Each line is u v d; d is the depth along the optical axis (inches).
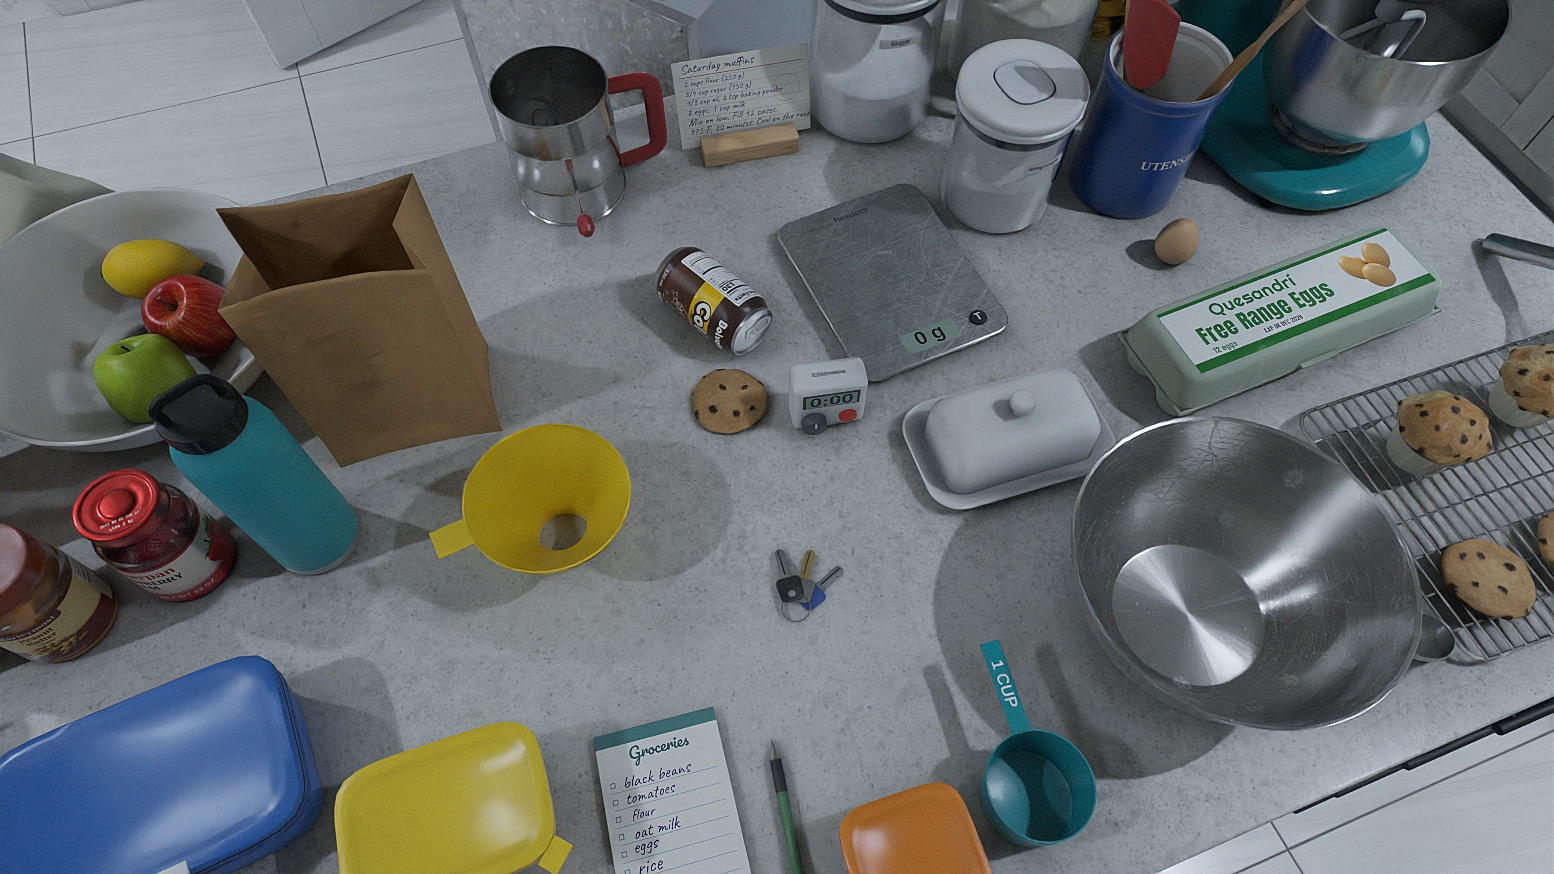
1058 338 40.59
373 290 30.74
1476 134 95.49
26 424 35.72
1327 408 39.03
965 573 35.56
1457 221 43.70
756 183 44.62
